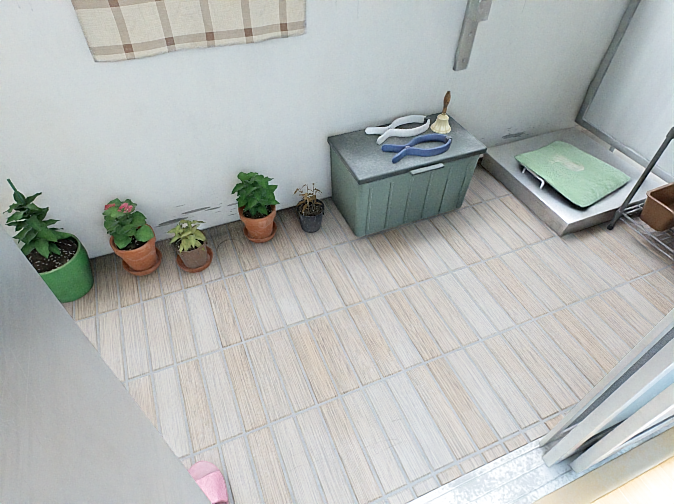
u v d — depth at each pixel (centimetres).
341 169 168.9
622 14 191.1
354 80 161.5
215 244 175.6
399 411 129.4
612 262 171.3
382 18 149.2
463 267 169.2
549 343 145.6
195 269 162.8
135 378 135.7
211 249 173.7
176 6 121.2
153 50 125.8
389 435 124.1
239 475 116.4
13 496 14.1
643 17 184.1
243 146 162.4
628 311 155.1
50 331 20.9
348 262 169.7
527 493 113.7
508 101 200.5
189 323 149.7
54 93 126.0
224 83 143.3
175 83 137.2
